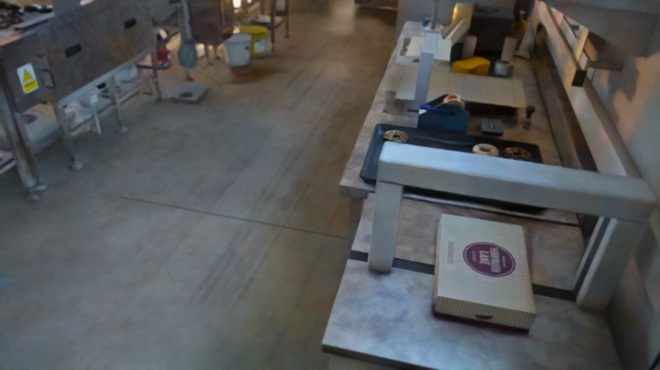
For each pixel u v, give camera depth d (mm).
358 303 1178
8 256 2543
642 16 1323
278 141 3661
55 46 2891
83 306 2290
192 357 2085
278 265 2568
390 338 1096
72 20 2997
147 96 4220
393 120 2000
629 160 1337
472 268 1194
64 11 2916
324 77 4739
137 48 3673
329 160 3465
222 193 3082
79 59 3101
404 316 1150
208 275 2488
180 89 4337
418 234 1402
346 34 5893
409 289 1223
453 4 4384
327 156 3509
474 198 1540
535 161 1756
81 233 2714
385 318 1143
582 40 1533
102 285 2403
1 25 2733
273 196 3078
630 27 1344
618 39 1366
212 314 2281
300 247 2692
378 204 1160
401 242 1370
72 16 2992
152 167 3297
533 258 1337
